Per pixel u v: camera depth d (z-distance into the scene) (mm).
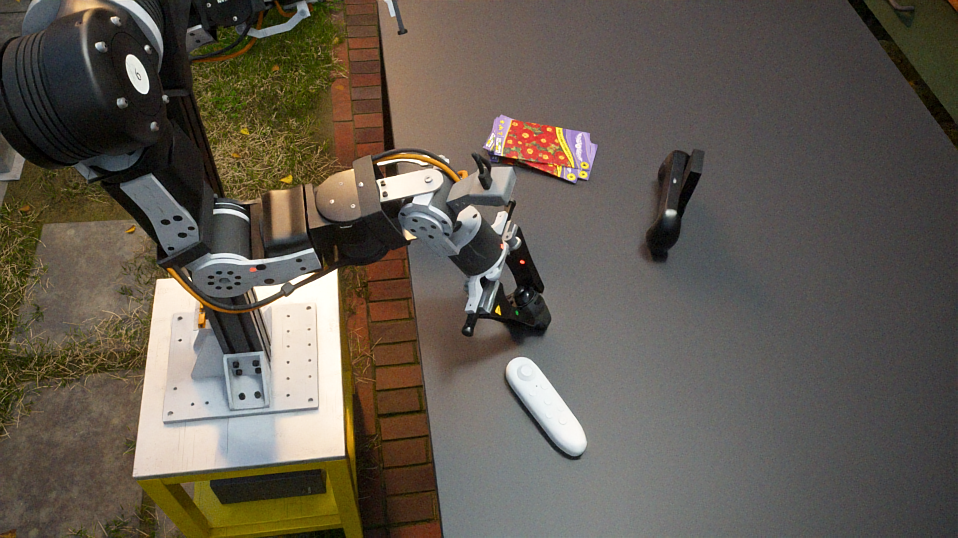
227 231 713
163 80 647
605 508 761
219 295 730
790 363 877
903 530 765
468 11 1243
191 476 1113
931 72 1372
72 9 530
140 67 554
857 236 1002
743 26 1269
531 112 1105
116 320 1763
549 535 741
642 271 944
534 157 1032
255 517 1376
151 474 1086
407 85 1123
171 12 619
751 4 1310
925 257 988
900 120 1151
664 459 797
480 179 668
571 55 1191
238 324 1061
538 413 799
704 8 1293
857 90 1187
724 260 963
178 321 1229
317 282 1304
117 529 1479
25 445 1579
